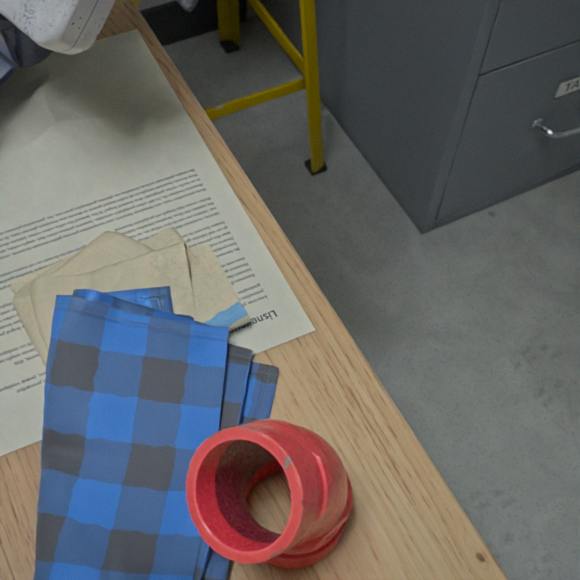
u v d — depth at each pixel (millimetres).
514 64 1312
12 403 522
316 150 1588
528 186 1629
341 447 519
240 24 1855
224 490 440
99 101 660
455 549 489
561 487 1326
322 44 1647
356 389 540
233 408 520
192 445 503
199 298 548
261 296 573
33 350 542
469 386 1412
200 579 460
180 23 1779
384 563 483
